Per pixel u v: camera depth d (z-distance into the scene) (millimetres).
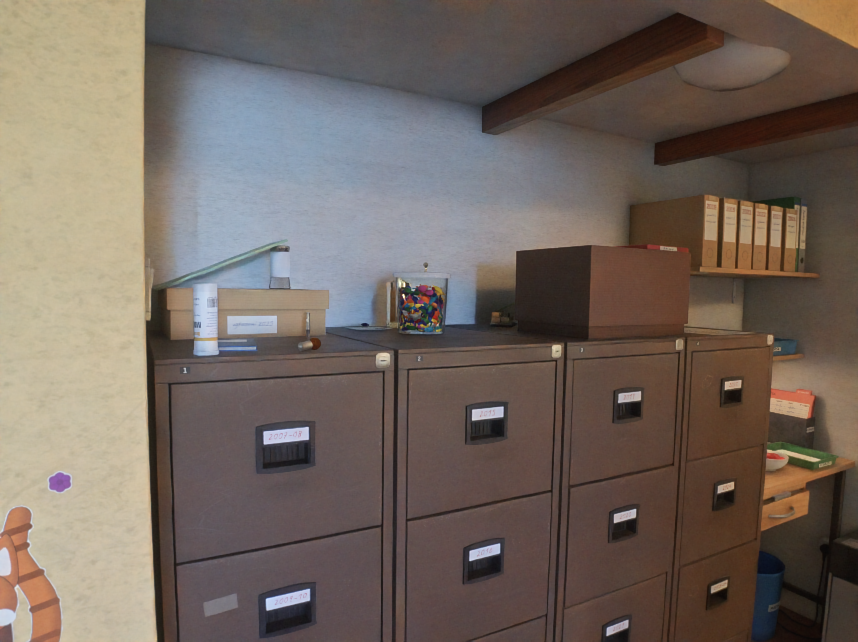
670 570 1494
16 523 520
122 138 543
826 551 2250
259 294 1249
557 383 1252
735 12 1070
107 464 556
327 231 1642
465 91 1724
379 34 1336
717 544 1591
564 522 1292
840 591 2007
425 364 1088
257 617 963
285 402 962
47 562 535
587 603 1349
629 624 1423
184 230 1457
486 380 1161
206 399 900
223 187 1496
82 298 537
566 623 1319
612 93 1709
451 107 1811
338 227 1658
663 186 2313
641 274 1411
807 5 1093
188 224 1461
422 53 1444
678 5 1054
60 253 525
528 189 1980
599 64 1394
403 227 1758
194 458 896
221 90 1476
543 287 1471
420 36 1344
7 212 502
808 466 2079
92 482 551
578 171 2086
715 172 2472
